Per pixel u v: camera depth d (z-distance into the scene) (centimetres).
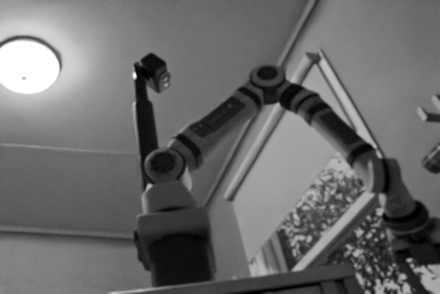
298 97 87.1
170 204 74.6
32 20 199.6
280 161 200.9
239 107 89.1
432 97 121.3
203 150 84.7
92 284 292.5
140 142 102.2
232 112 88.7
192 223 70.4
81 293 287.1
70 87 227.4
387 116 142.0
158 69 116.5
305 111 85.2
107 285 293.3
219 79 224.9
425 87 127.8
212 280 66.9
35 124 245.6
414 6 135.0
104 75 222.2
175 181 78.0
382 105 144.9
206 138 85.4
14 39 204.8
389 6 146.1
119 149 261.1
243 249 233.9
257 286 47.4
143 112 108.4
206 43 209.6
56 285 288.7
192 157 84.4
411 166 129.8
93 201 296.5
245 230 228.0
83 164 270.1
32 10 196.0
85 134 251.9
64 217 309.0
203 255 69.1
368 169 72.5
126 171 275.3
